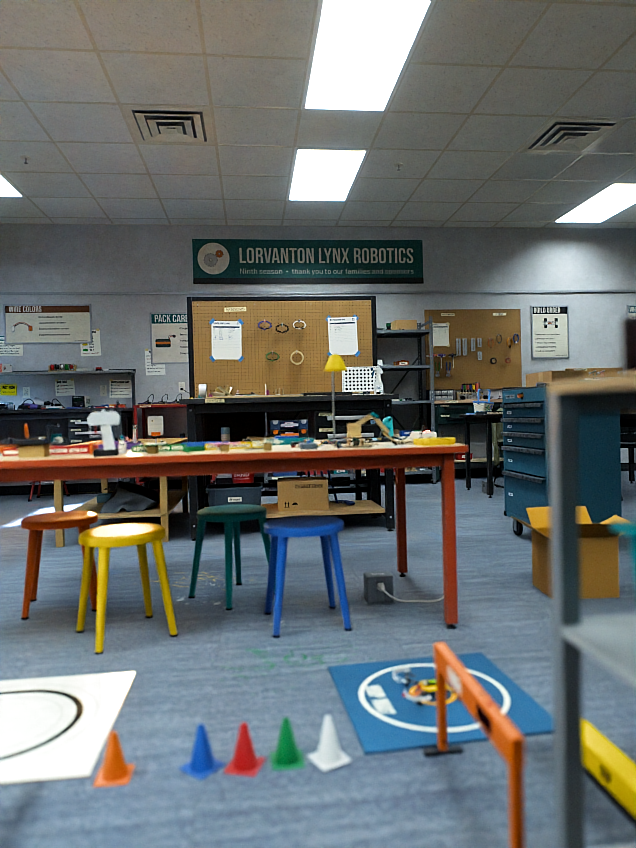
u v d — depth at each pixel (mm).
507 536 3826
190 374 4520
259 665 1950
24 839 1166
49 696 1762
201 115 4362
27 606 2470
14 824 1211
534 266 7302
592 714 1584
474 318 7205
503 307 7267
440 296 7180
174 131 4512
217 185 5694
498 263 7252
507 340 7211
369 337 4665
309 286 7007
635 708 1609
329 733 1397
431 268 7163
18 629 2348
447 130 4700
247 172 5409
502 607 2458
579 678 896
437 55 3705
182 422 6873
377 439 2796
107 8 3203
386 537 3893
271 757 1418
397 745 1450
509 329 7255
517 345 7269
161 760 1423
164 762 1415
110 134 4620
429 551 3473
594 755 1290
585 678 1795
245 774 1354
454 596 2220
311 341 4616
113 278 6765
